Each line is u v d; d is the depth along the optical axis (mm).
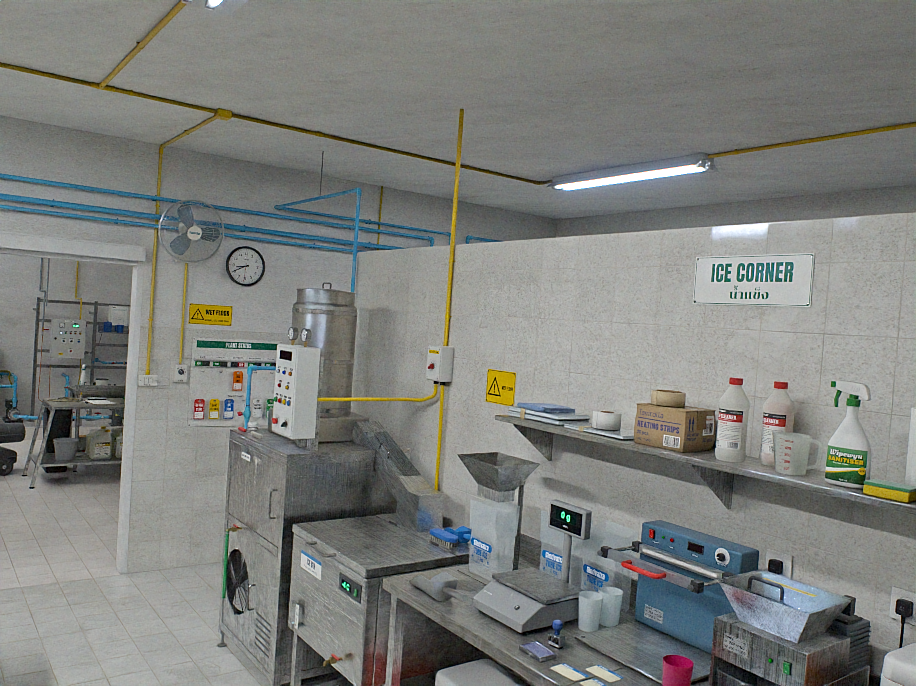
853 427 1944
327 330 3862
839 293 2178
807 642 1871
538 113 3690
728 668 2045
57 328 9957
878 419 2076
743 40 2616
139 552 5113
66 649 3912
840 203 4982
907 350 2022
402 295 4089
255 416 5501
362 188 5933
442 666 3119
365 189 5949
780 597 1869
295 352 3477
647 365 2730
